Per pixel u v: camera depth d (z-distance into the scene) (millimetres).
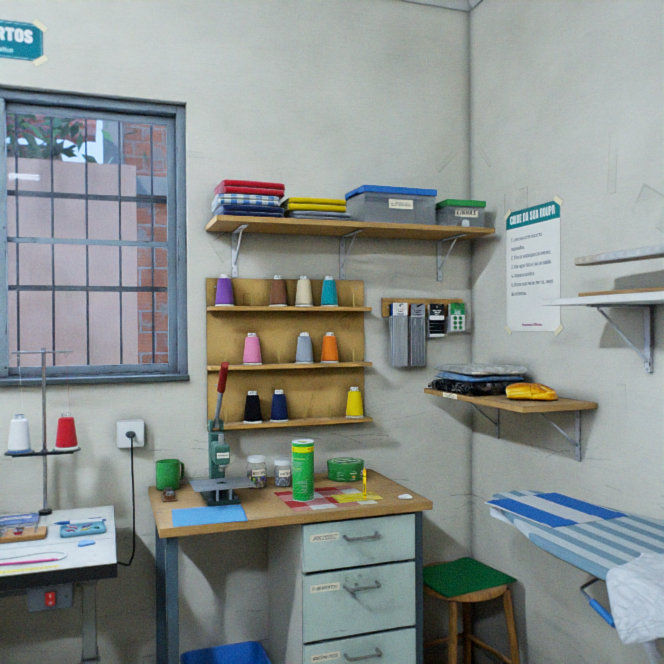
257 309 2272
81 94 2204
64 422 2005
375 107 2509
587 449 2014
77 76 2172
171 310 2350
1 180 2144
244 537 2359
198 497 2083
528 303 2285
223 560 2335
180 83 2278
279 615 2167
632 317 1837
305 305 2337
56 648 2162
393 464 2542
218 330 2313
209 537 2319
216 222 2121
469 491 2649
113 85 2208
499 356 2459
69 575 1593
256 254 2366
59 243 2234
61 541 1787
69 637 2175
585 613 2029
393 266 2537
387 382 2532
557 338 2142
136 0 2230
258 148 2366
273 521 1858
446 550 2618
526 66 2285
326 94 2447
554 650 2172
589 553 1317
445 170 2606
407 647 2006
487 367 2208
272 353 2375
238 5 2340
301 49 2415
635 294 1506
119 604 2224
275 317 2378
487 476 2544
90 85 2185
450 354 2618
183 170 2322
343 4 2466
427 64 2578
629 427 1851
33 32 2128
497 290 2467
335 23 2456
